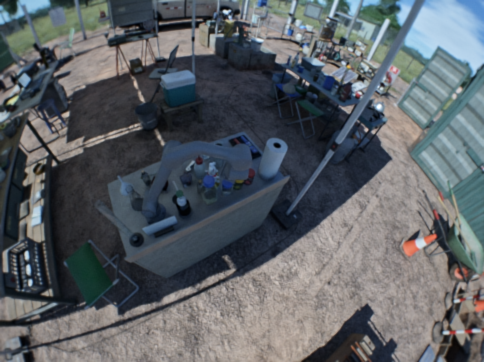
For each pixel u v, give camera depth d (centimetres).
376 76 65.8
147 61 349.7
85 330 96.8
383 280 160.6
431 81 332.8
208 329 121.1
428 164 272.4
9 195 73.6
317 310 139.6
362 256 173.5
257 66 369.2
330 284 153.9
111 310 112.4
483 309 139.0
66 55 383.1
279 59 450.1
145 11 250.4
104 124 220.0
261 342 120.7
